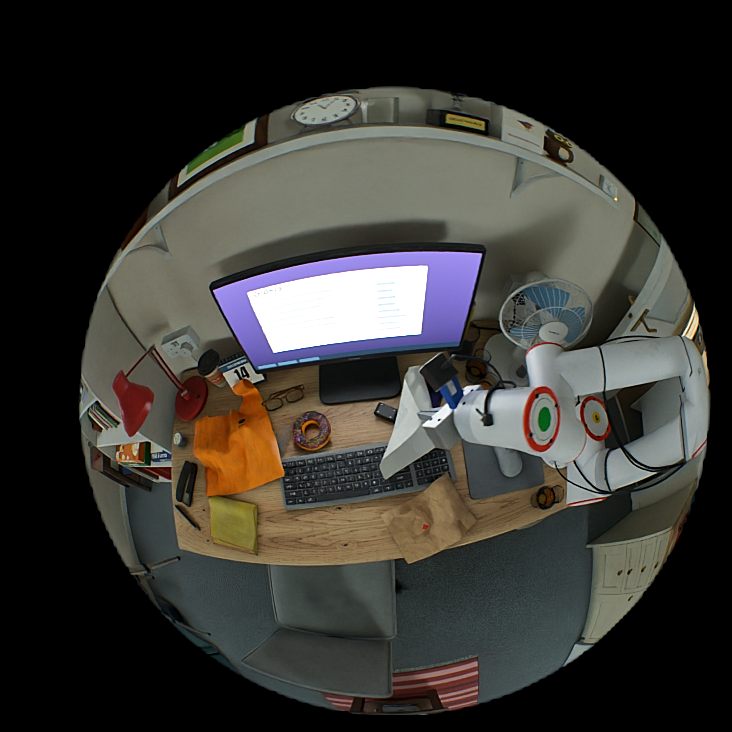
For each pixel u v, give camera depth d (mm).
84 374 206
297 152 302
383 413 741
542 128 127
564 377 381
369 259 450
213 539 585
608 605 685
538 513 650
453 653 947
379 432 747
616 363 325
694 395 183
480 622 1046
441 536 620
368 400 779
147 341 613
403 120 261
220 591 1042
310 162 340
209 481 648
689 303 627
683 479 655
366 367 813
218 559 1145
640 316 610
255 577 1132
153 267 388
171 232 333
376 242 587
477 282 522
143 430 601
